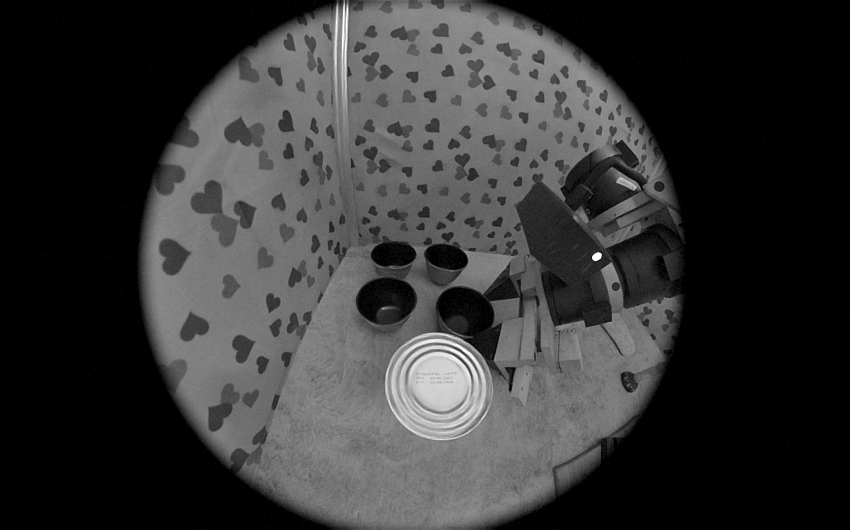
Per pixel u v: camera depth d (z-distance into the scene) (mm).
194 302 55
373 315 224
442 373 96
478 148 231
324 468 81
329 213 253
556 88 128
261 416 92
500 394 151
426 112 199
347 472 82
